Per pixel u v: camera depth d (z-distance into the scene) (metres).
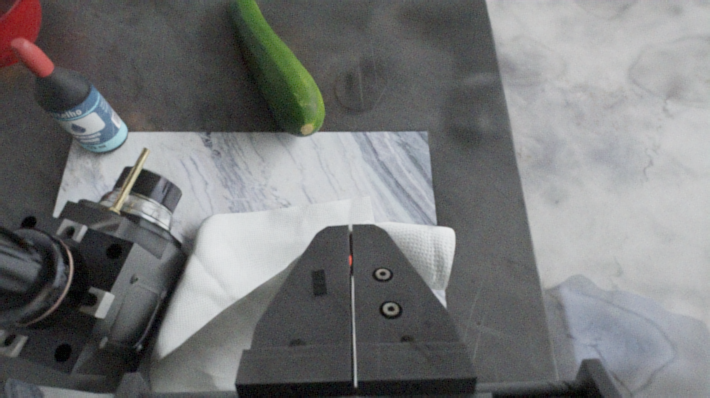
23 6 0.404
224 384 0.290
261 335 0.147
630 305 1.224
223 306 0.350
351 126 0.426
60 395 0.329
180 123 0.427
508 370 0.339
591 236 1.304
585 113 1.473
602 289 1.242
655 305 1.225
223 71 0.451
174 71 0.451
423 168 0.405
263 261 0.368
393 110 0.433
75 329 0.254
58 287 0.237
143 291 0.304
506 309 0.358
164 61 0.456
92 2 0.489
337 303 0.155
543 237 1.303
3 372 0.254
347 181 0.399
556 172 1.387
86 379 0.274
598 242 1.297
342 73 0.451
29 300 0.231
